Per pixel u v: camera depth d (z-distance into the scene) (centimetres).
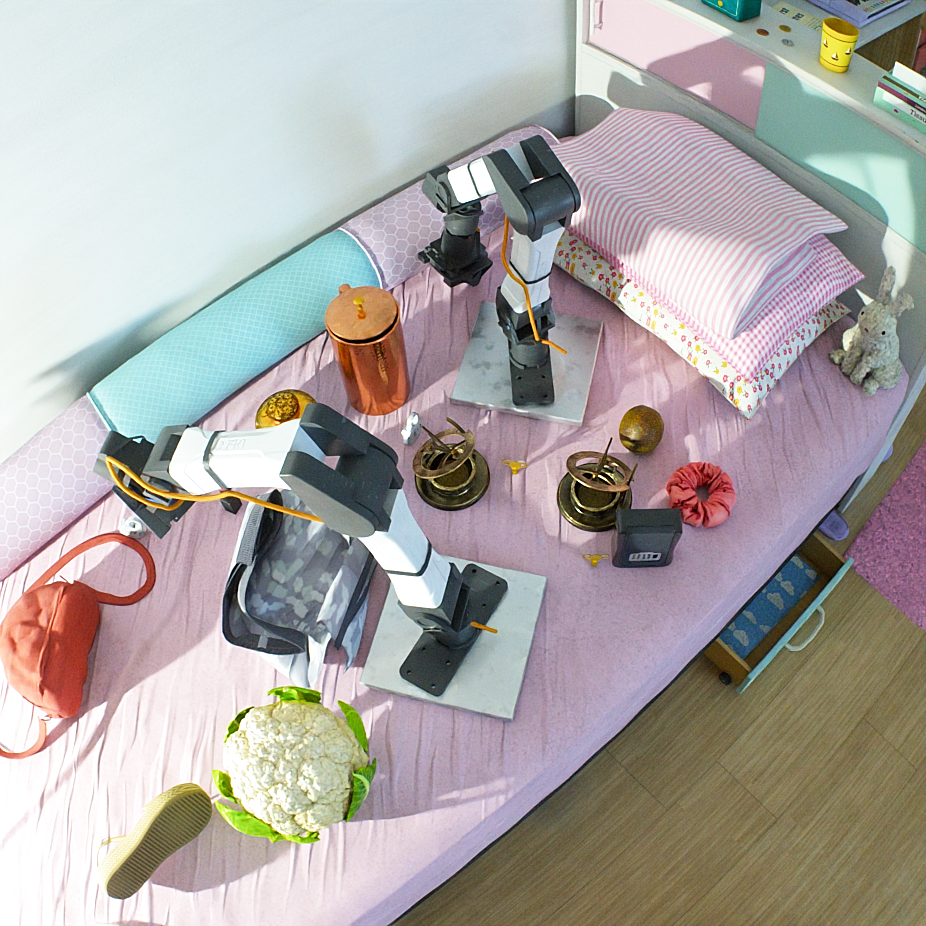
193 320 142.2
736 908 143.6
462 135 169.6
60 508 129.3
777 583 178.7
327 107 141.2
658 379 145.7
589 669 119.1
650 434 132.0
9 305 120.3
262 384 150.6
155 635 125.3
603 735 127.8
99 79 106.6
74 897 101.5
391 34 138.9
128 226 128.5
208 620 126.5
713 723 166.4
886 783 153.6
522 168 116.8
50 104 103.4
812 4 201.7
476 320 153.3
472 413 144.5
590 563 128.2
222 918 100.6
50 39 96.1
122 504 138.8
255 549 124.3
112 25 101.8
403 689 117.6
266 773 95.3
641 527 118.0
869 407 139.7
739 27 133.6
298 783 95.2
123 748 115.4
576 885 150.2
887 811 150.1
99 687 120.8
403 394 144.3
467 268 149.3
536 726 114.9
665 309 142.9
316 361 152.7
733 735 164.5
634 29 154.6
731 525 129.8
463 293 159.2
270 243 153.8
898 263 134.8
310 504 88.7
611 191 133.9
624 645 120.7
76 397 142.9
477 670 118.5
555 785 131.3
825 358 146.3
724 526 129.7
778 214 129.4
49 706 112.1
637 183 138.8
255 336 142.5
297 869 104.9
